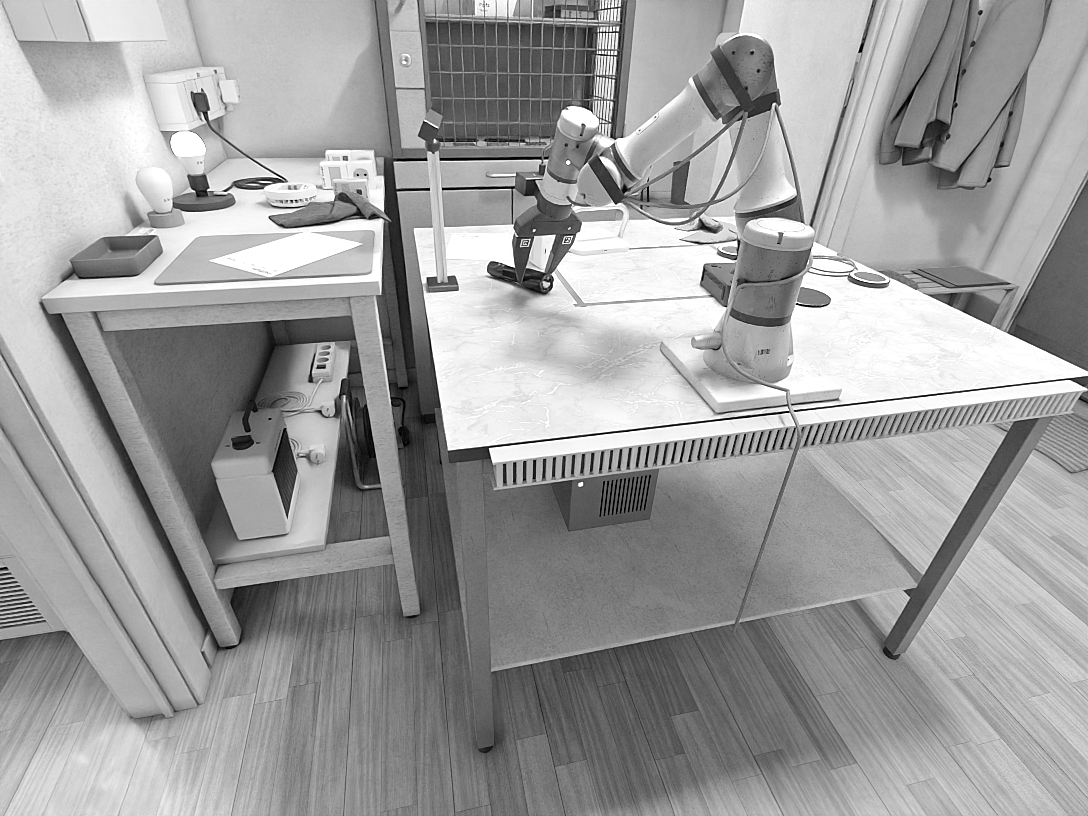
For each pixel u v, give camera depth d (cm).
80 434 86.4
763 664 129.9
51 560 91.3
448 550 156.6
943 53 192.7
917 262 257.4
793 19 246.5
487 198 164.3
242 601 140.8
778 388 76.1
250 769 108.7
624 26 148.6
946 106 201.0
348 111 177.5
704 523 135.5
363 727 115.9
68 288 84.7
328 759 110.6
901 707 122.2
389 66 141.7
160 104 126.4
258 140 176.4
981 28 206.4
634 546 128.8
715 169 328.6
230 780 107.1
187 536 110.2
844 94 221.5
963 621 141.1
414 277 172.2
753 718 119.4
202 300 86.4
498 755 112.0
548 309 105.9
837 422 77.6
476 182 161.1
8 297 74.1
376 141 183.7
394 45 139.6
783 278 74.2
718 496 143.8
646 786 107.9
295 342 214.1
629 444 71.3
